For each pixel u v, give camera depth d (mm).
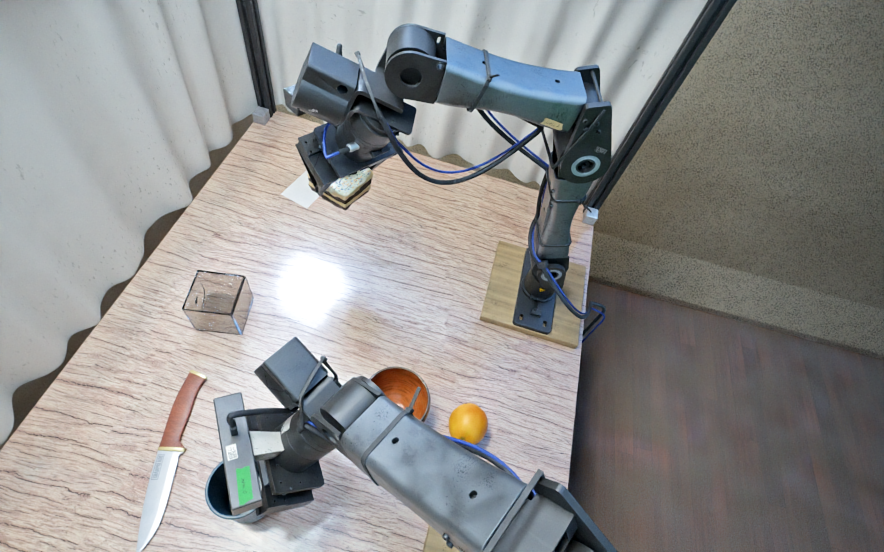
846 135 1858
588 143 579
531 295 919
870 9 1758
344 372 816
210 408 750
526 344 902
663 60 830
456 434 742
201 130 975
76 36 624
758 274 1994
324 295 889
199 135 939
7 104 557
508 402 835
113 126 738
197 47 856
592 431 1691
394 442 414
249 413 496
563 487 325
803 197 1917
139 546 638
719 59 1816
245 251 913
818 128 1857
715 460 1706
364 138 584
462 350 874
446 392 826
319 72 510
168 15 778
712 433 1761
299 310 865
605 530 1521
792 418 1849
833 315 2020
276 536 673
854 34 1778
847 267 1973
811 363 2006
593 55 859
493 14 855
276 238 940
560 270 821
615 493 1588
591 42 835
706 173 1911
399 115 573
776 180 1907
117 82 699
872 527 1667
